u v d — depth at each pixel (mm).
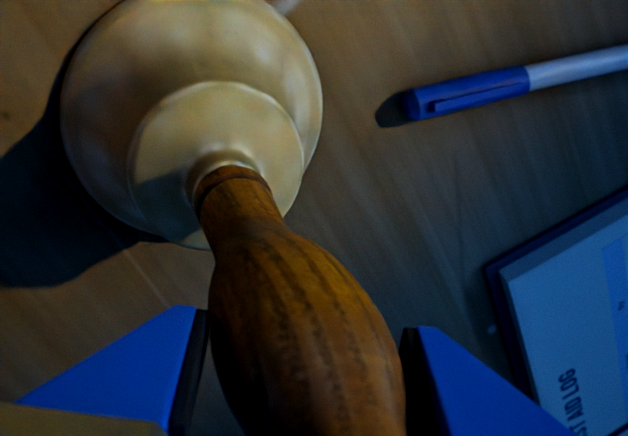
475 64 232
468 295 273
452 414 79
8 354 228
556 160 258
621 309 289
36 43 190
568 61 233
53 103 199
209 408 261
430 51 226
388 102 229
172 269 232
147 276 231
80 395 74
